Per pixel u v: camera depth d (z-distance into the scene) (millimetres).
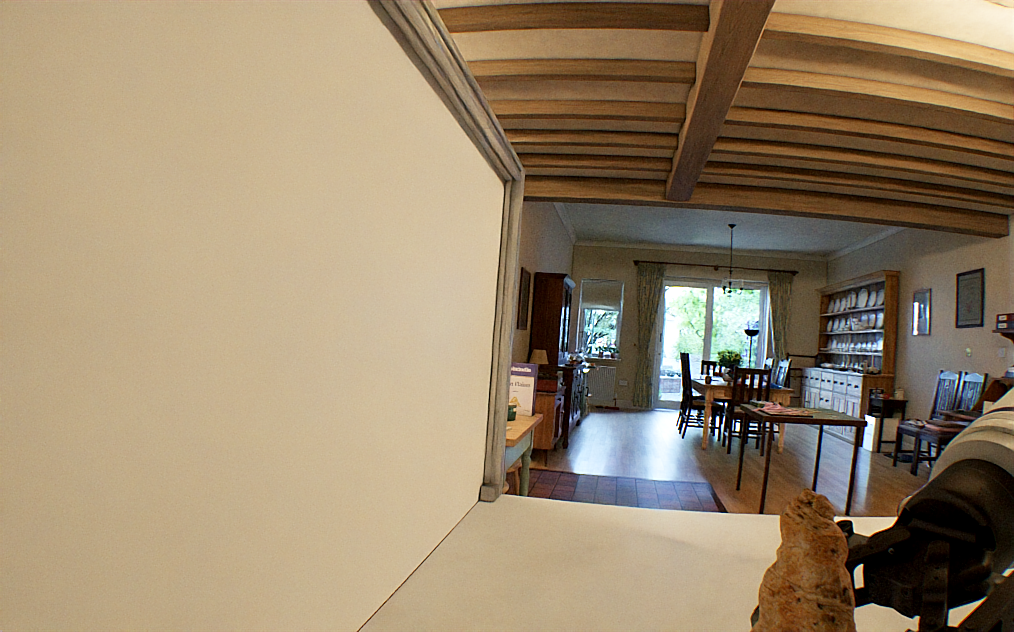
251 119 298
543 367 5913
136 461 228
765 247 9113
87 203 193
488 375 978
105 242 205
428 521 686
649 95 3065
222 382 294
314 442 402
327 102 381
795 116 2976
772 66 2507
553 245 7399
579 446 6033
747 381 7249
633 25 2178
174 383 255
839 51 2234
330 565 428
